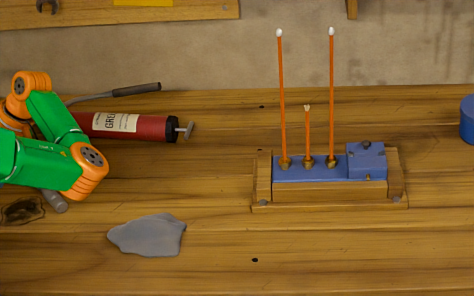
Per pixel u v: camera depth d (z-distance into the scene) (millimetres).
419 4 1716
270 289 1385
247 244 1476
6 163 1070
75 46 1835
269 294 1383
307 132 1499
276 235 1489
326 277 1397
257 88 1875
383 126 1727
